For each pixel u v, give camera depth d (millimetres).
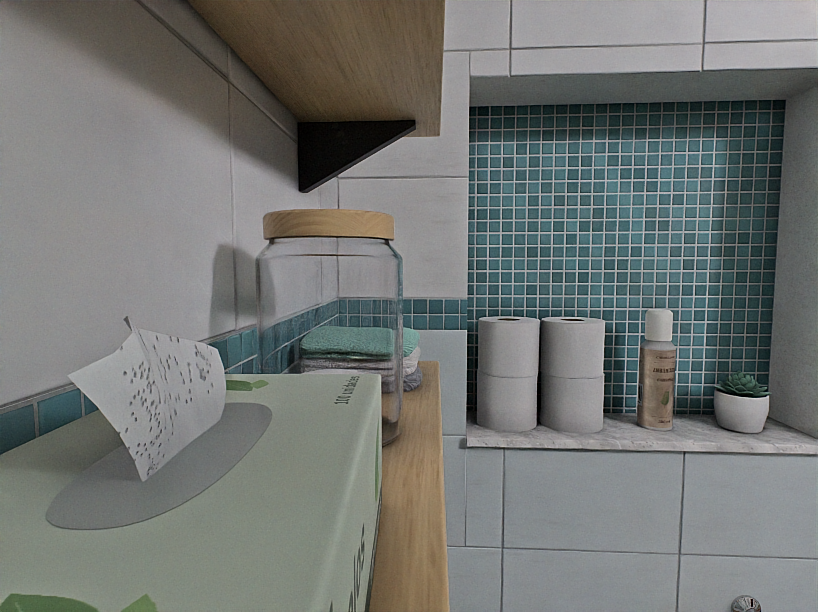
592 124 945
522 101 927
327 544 101
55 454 150
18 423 195
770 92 881
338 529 108
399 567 211
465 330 840
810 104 859
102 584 89
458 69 805
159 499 121
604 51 788
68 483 130
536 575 867
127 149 263
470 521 866
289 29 354
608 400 986
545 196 961
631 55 786
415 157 821
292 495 123
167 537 104
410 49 387
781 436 848
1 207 187
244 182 424
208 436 165
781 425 907
